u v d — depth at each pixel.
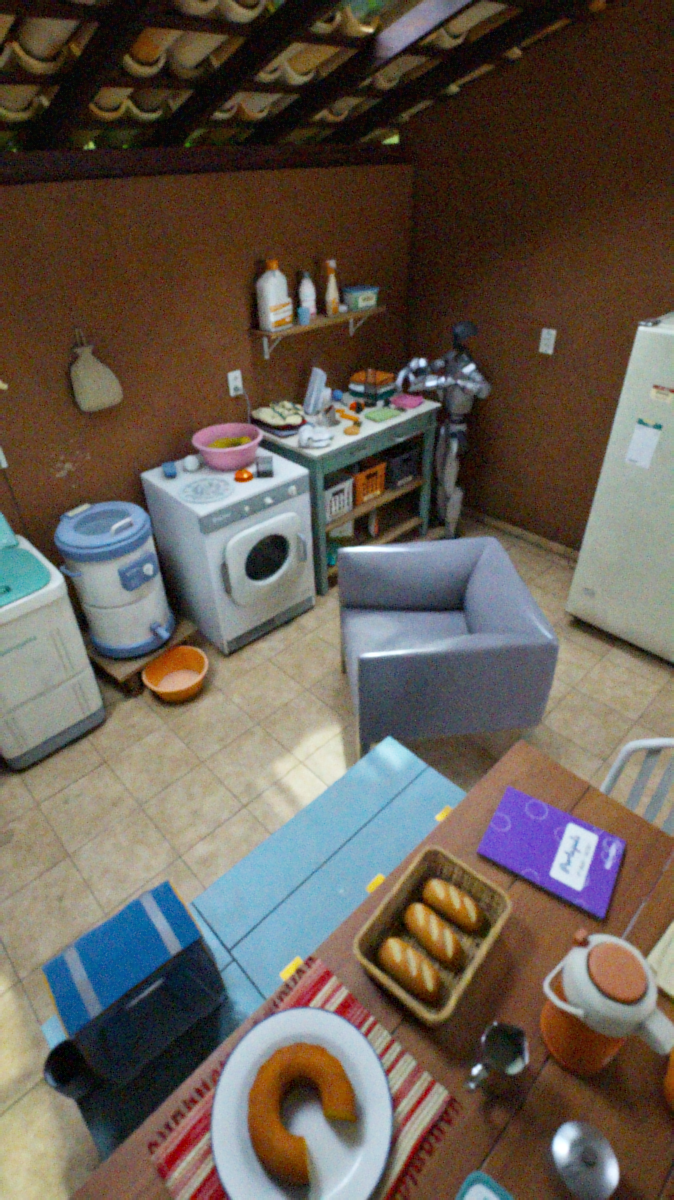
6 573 2.195
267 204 2.723
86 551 2.377
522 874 1.259
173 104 2.330
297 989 1.104
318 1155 0.910
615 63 2.385
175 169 2.435
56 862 2.132
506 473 3.682
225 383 2.979
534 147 2.750
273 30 1.791
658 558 2.556
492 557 2.375
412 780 1.836
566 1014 0.919
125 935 1.155
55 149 2.115
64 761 2.498
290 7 1.714
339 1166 0.899
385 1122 0.931
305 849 1.662
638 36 2.292
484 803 1.415
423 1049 1.025
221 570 2.699
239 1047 1.018
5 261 2.110
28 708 2.315
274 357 3.121
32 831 2.236
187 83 2.075
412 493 4.351
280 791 2.348
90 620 2.664
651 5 2.221
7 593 2.095
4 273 2.124
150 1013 1.156
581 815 1.380
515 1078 0.925
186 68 2.038
